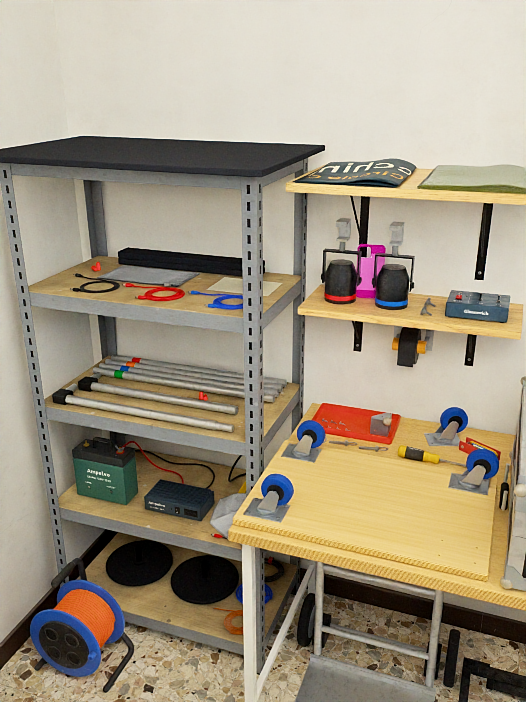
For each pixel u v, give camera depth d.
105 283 1.956
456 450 1.901
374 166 1.709
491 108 1.715
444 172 1.674
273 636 2.264
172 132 2.021
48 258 2.122
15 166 1.757
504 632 2.248
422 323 1.745
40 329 2.129
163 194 2.104
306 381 2.172
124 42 1.972
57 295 1.864
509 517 1.549
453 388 2.014
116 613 2.116
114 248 2.234
